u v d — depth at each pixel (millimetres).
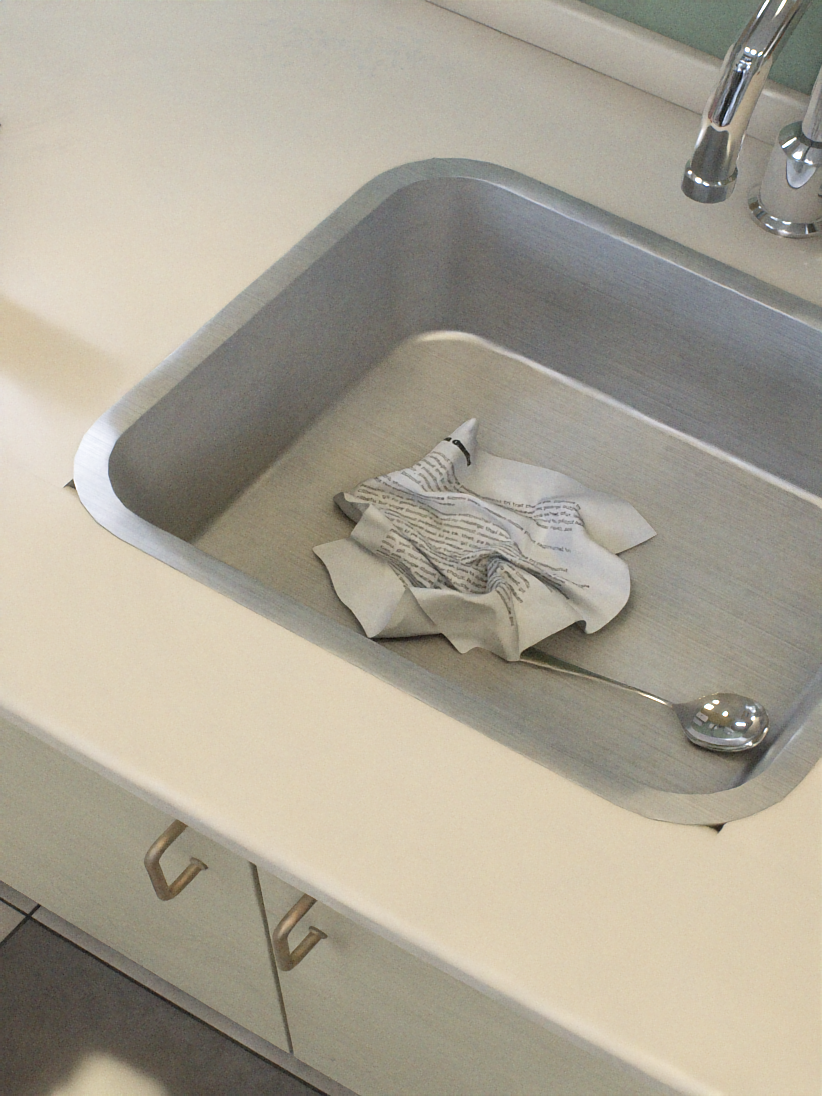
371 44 1196
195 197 1119
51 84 1170
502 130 1156
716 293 1097
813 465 1178
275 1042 1592
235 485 1180
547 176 1135
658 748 1103
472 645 1136
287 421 1189
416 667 947
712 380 1166
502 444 1219
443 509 1166
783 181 1079
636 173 1139
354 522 1183
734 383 1156
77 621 958
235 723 929
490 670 1128
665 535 1184
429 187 1137
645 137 1156
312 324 1137
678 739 1106
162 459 1078
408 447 1216
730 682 1128
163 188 1122
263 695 938
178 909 1283
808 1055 843
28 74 1174
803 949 871
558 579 1137
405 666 947
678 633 1145
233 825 899
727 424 1193
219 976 1443
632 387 1218
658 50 1136
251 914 1150
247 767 916
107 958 1752
